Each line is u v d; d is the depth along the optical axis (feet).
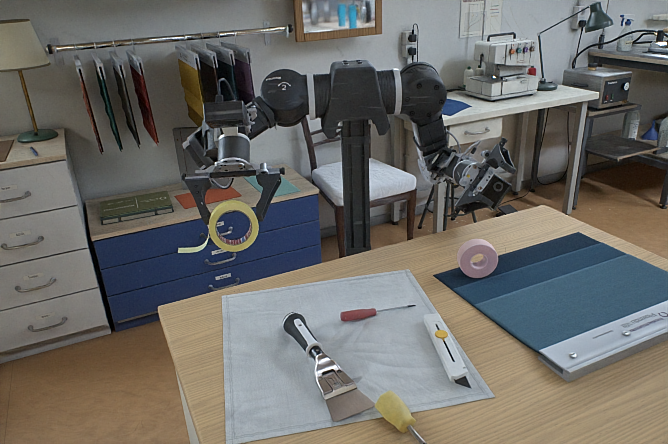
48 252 7.078
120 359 7.460
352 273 3.418
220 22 8.407
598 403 2.323
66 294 7.376
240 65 7.640
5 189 6.601
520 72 9.967
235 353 2.737
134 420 6.409
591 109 10.617
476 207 3.400
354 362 2.633
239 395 2.461
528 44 9.590
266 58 8.908
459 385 2.456
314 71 9.338
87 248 7.278
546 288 3.136
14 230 6.811
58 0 7.421
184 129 8.284
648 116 13.430
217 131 3.235
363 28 8.918
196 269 8.058
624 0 11.748
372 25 8.988
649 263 3.341
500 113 9.071
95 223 7.620
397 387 2.462
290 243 8.587
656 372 2.481
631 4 11.875
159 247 7.693
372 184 8.709
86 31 7.691
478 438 2.180
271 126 3.990
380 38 9.641
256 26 8.658
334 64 3.995
